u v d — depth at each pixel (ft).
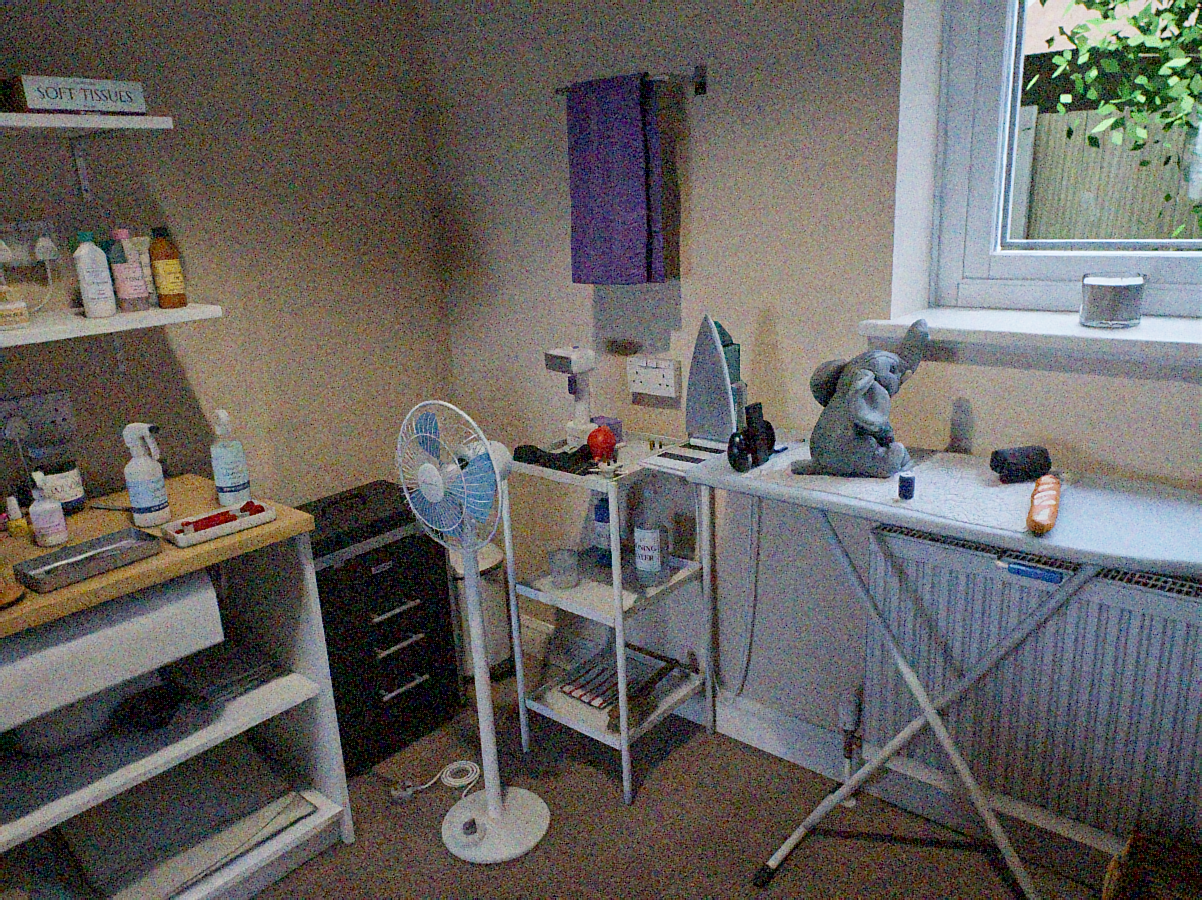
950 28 6.015
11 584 5.011
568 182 7.545
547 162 7.640
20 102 5.493
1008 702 5.812
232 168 7.121
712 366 6.099
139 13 6.457
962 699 6.036
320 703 6.483
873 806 6.880
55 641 4.977
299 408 7.875
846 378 5.356
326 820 6.565
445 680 8.064
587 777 7.378
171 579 5.524
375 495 7.822
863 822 6.717
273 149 7.353
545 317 8.107
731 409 6.138
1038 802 5.852
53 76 6.114
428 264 8.697
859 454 5.275
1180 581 5.176
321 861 6.600
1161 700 5.225
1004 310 6.175
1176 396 5.065
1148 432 5.199
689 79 6.361
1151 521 4.525
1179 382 5.039
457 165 8.360
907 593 6.085
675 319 7.176
